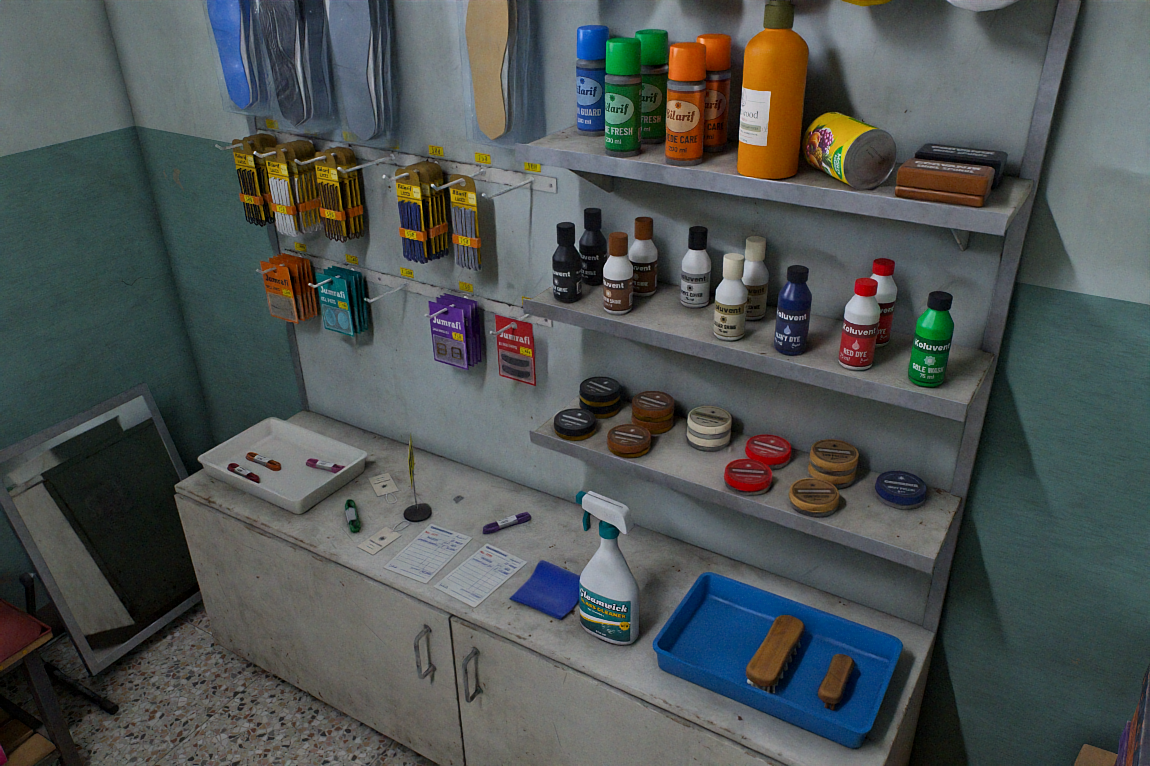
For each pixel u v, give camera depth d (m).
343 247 1.957
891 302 1.315
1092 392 1.308
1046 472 1.391
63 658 2.282
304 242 2.015
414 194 1.672
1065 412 1.339
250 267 2.186
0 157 1.952
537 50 1.514
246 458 2.076
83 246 2.148
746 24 1.321
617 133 1.321
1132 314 1.240
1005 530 1.465
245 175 1.884
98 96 2.095
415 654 1.700
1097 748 1.502
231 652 2.287
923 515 1.411
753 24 1.315
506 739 1.731
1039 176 1.217
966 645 1.593
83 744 2.057
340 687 1.982
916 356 1.233
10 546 2.175
